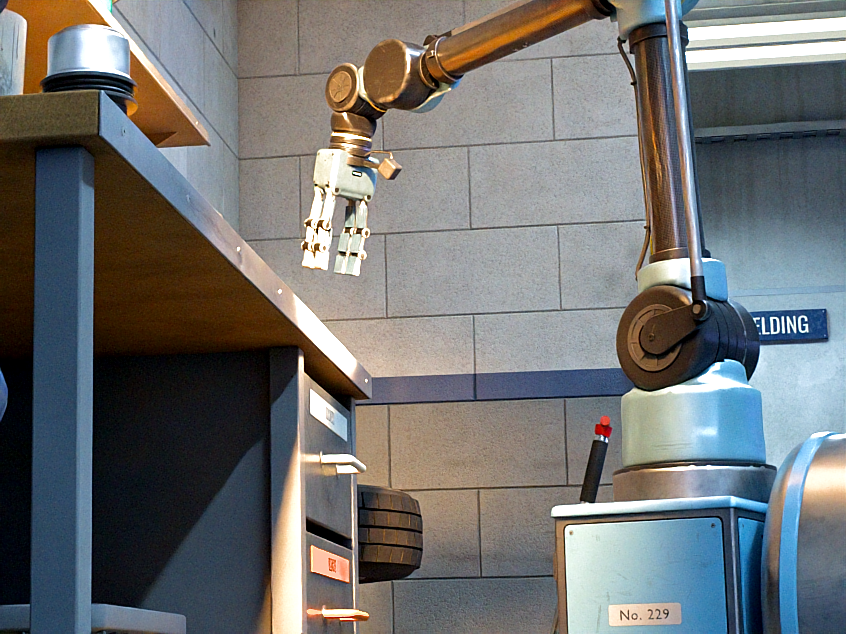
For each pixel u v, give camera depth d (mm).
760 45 8778
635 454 2411
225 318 2378
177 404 2617
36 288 1591
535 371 4942
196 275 2127
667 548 2240
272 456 2552
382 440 4981
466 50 2778
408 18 5173
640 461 2401
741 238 10648
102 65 1788
